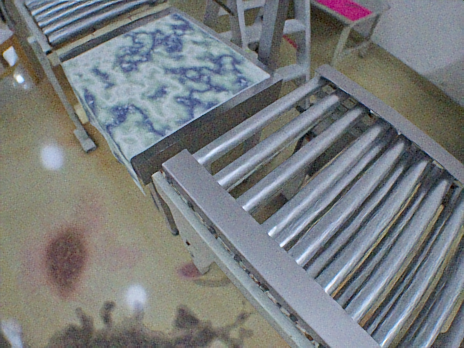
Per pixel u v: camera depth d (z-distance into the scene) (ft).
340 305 1.540
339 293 1.609
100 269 3.882
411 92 6.253
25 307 3.472
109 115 2.431
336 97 2.329
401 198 1.802
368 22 6.526
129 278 3.848
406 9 5.491
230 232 1.616
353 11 4.984
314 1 5.138
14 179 4.560
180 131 2.374
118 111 2.468
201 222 1.857
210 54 2.935
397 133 2.283
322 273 1.574
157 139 2.319
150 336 3.459
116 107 2.494
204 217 1.749
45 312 3.477
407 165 2.084
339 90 2.377
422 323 1.404
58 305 3.552
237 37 3.977
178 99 2.563
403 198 1.807
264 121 2.182
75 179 4.625
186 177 1.809
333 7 4.988
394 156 1.998
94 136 5.113
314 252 1.633
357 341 1.283
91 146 4.858
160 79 2.702
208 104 2.542
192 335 3.503
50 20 3.143
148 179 2.420
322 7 5.090
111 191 4.543
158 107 2.504
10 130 5.147
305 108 5.365
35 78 5.781
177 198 1.937
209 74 2.758
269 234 1.669
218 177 1.871
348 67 6.533
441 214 1.913
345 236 1.765
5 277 3.660
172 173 1.824
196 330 3.540
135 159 2.214
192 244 2.569
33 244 3.982
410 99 6.108
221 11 4.421
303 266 1.713
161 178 2.012
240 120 2.820
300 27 4.273
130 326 3.507
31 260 3.848
